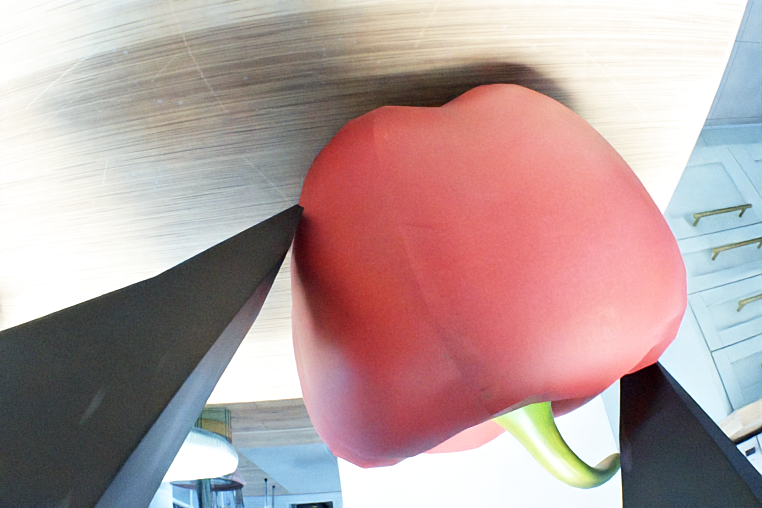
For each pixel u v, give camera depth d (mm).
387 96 115
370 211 81
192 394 51
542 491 1257
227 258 63
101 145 111
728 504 67
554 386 73
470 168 84
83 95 99
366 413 74
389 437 74
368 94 114
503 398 72
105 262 142
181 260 147
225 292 56
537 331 71
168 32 93
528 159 84
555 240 76
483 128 90
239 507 4753
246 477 3795
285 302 171
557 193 80
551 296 72
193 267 57
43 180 114
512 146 86
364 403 74
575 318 72
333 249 82
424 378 71
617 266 74
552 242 76
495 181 82
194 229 138
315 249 84
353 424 77
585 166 83
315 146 123
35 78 92
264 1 93
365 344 74
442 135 89
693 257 1071
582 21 106
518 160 84
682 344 983
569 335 71
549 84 119
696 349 928
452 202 80
